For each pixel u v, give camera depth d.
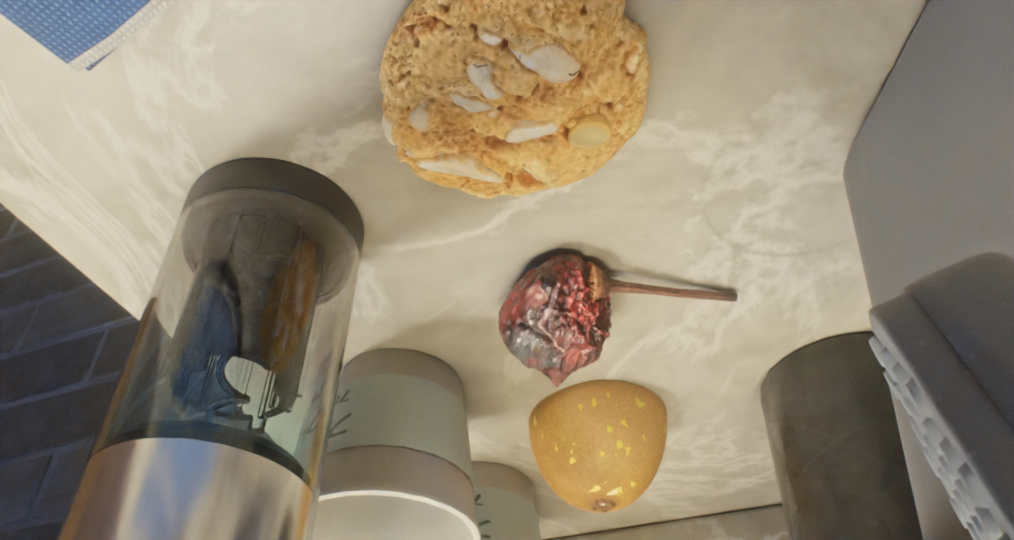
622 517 0.377
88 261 0.258
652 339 0.280
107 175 0.231
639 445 0.290
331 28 0.195
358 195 0.234
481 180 0.214
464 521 0.255
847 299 0.262
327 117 0.214
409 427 0.262
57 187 0.235
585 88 0.194
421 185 0.231
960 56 0.165
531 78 0.190
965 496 0.061
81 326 0.699
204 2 0.191
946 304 0.064
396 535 0.292
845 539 0.238
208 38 0.198
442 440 0.266
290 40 0.198
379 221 0.242
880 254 0.185
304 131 0.218
